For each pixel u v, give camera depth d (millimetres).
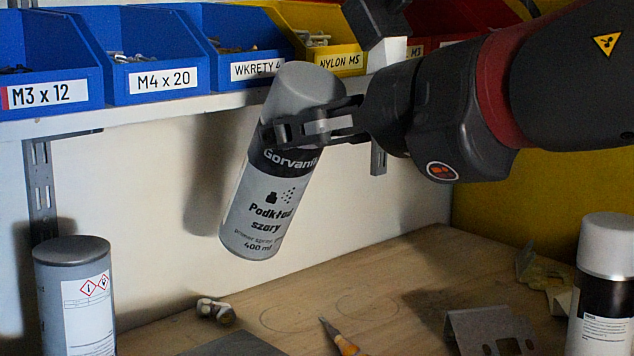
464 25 1005
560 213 1172
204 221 972
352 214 1169
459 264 1142
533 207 1205
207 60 701
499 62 474
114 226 881
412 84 535
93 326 650
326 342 903
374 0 576
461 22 1008
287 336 915
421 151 508
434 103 509
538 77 448
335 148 1109
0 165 772
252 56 741
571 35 438
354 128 573
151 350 877
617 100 425
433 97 512
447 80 504
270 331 927
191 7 864
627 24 419
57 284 630
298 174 674
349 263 1138
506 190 1237
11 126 581
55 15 660
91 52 630
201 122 933
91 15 778
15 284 813
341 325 945
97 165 848
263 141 639
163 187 916
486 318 888
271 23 792
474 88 488
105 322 660
